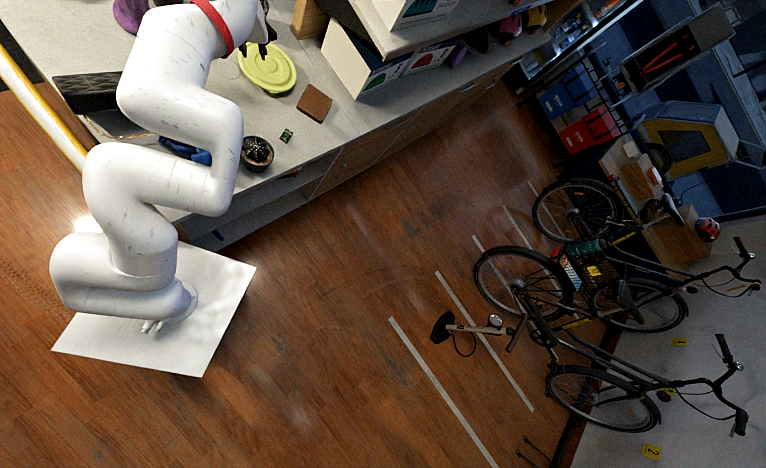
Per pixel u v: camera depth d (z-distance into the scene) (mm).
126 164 423
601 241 1712
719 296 2841
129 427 1275
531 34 1823
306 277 1736
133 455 1265
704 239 2936
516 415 2285
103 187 410
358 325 1828
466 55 1476
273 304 1620
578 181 2513
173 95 398
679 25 2456
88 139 1410
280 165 901
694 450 2012
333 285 1804
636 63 2733
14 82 722
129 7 732
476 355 2228
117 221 426
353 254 1914
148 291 553
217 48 472
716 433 2020
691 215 2994
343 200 1964
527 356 2481
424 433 1892
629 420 2375
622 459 2192
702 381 1711
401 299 2018
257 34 677
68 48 723
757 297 2630
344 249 1891
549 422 2432
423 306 2093
